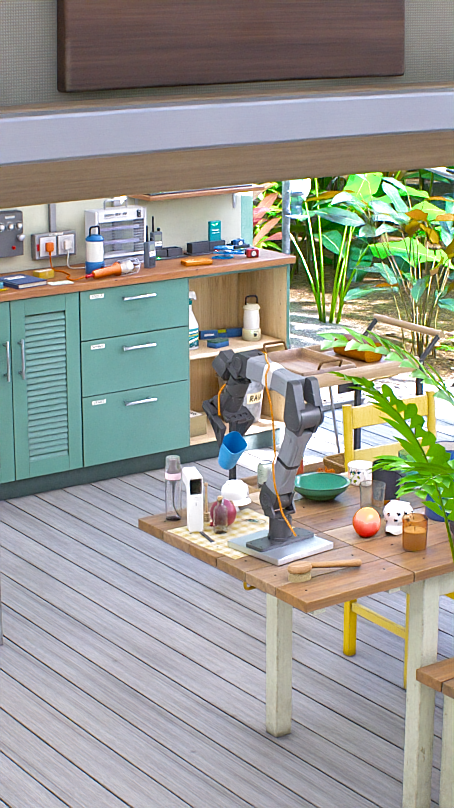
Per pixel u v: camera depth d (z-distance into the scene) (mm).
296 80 1386
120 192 1255
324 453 8179
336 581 4341
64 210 7805
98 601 6305
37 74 1263
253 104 1176
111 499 7496
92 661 5766
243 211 8409
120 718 5323
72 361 7493
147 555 6802
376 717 5322
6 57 1245
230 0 1330
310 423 4408
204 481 7751
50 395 7469
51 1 1254
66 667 5711
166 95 1300
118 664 5737
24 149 1079
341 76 1410
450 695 4424
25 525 7152
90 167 1236
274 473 4502
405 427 2193
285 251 8465
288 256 8076
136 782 4900
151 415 7797
